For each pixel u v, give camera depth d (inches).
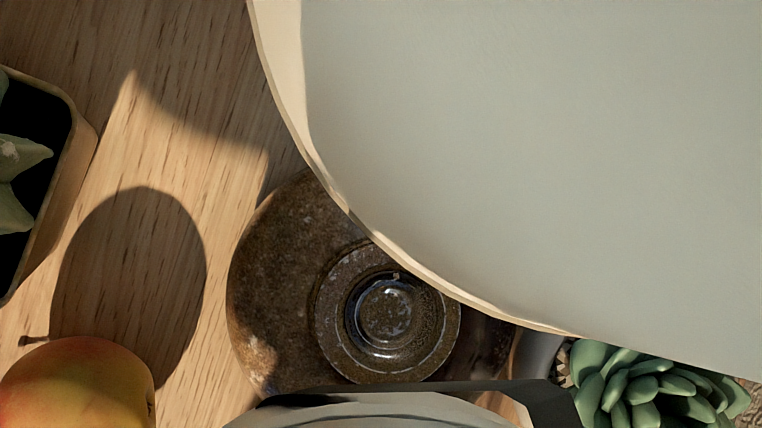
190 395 13.29
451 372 11.65
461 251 5.20
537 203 3.20
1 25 12.61
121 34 12.84
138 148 12.97
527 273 4.36
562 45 2.17
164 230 13.09
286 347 11.35
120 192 12.97
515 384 3.69
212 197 13.15
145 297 13.11
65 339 11.79
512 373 12.34
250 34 13.08
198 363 13.27
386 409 3.30
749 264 2.24
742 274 2.33
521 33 2.33
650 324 3.65
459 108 3.18
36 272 12.89
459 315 10.93
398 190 5.20
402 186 5.01
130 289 13.08
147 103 12.94
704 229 2.25
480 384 3.89
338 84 4.87
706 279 2.56
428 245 5.94
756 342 2.85
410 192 4.95
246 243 11.54
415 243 6.31
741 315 2.64
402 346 11.08
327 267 11.16
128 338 13.12
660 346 4.21
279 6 5.71
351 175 6.29
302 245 11.29
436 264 6.48
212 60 13.03
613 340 5.11
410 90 3.60
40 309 12.93
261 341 11.39
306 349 11.34
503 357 12.05
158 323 13.16
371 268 10.83
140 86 12.92
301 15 5.03
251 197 13.23
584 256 3.31
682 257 2.55
